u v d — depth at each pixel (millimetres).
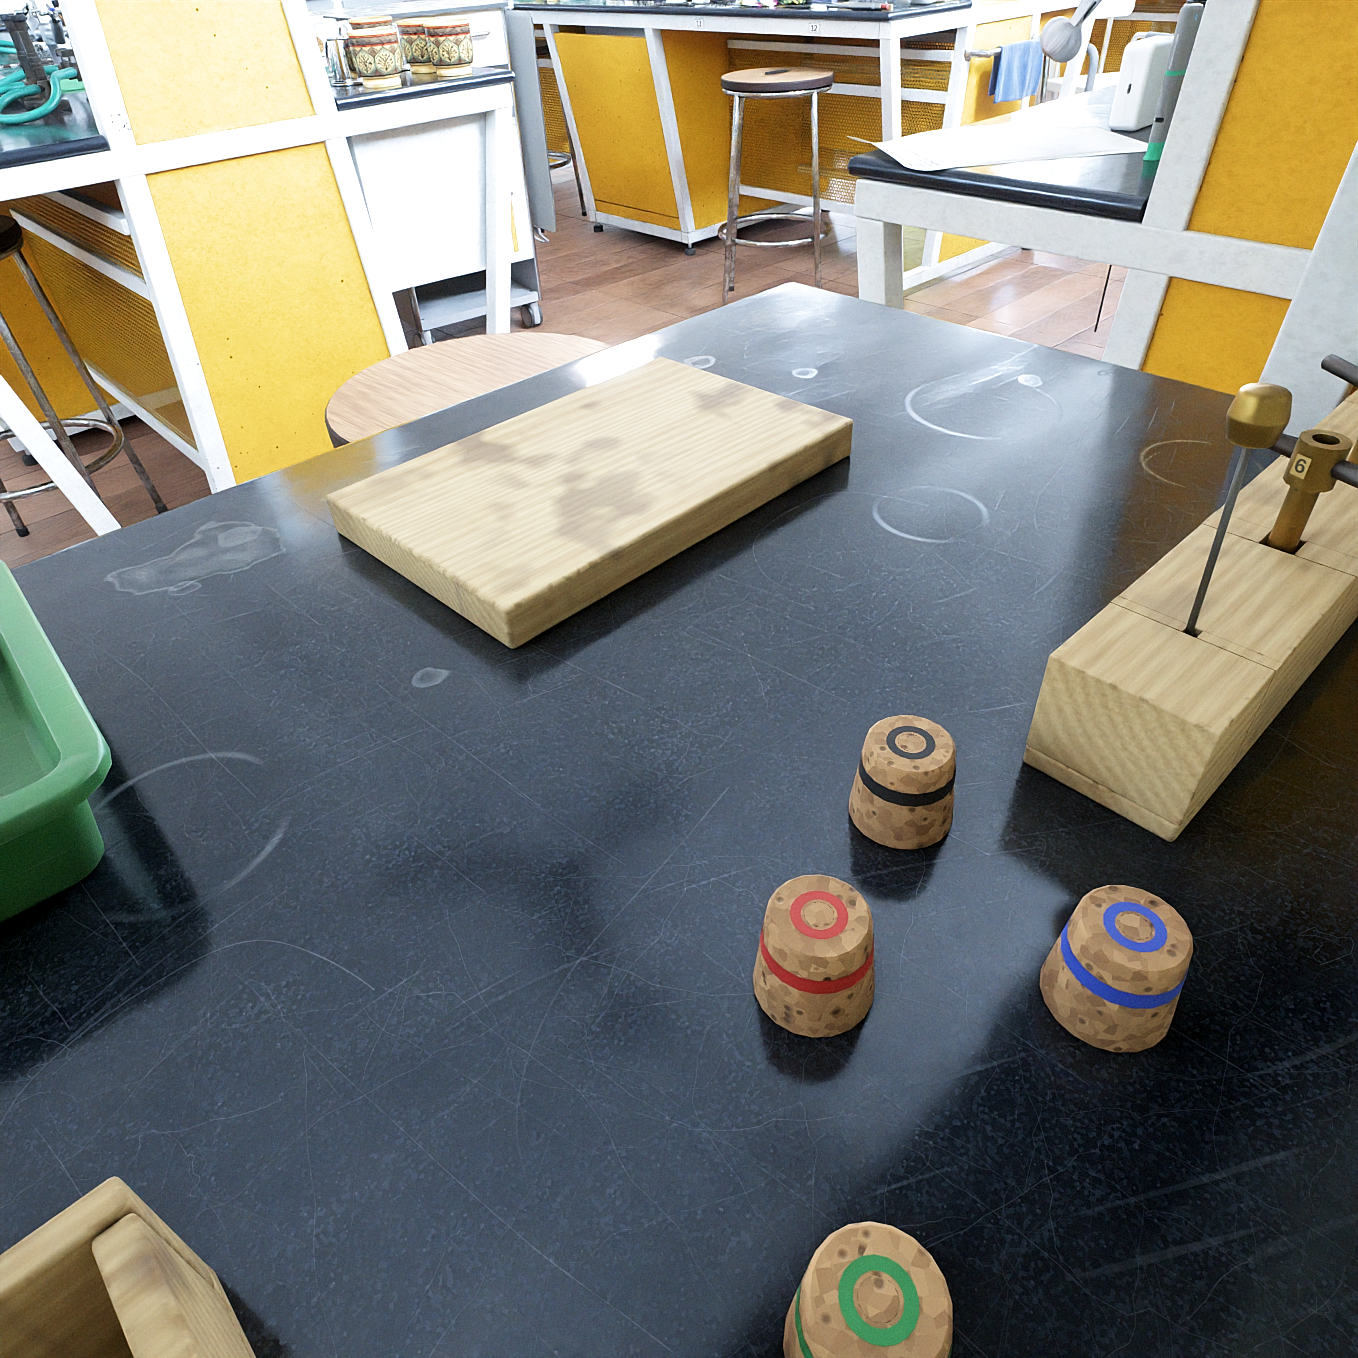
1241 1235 194
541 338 1066
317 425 1890
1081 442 478
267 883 280
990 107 2924
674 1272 194
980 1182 205
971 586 383
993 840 280
